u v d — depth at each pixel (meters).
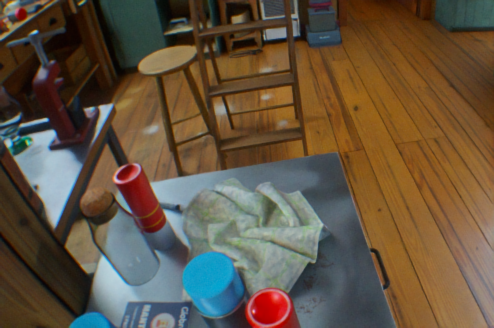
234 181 0.751
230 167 1.983
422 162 2.055
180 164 1.879
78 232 1.561
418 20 3.884
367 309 0.560
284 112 2.413
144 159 2.015
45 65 0.651
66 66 2.130
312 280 0.597
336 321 0.542
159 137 2.185
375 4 4.311
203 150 2.091
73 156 0.698
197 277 0.370
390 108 2.473
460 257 1.573
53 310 0.469
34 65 2.299
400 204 1.809
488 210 1.788
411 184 1.918
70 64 2.173
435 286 1.461
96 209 0.458
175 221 0.678
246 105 2.478
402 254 1.582
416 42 3.383
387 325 0.540
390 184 1.914
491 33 3.684
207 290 0.359
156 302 0.538
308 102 2.512
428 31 3.627
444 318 1.350
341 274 0.609
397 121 2.356
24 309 0.448
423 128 2.305
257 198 0.667
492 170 2.017
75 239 1.526
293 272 0.580
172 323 0.511
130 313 0.515
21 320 0.462
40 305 0.453
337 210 0.719
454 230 1.689
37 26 1.670
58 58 2.345
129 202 0.536
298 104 1.727
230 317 0.387
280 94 2.594
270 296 0.391
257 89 1.636
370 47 3.260
